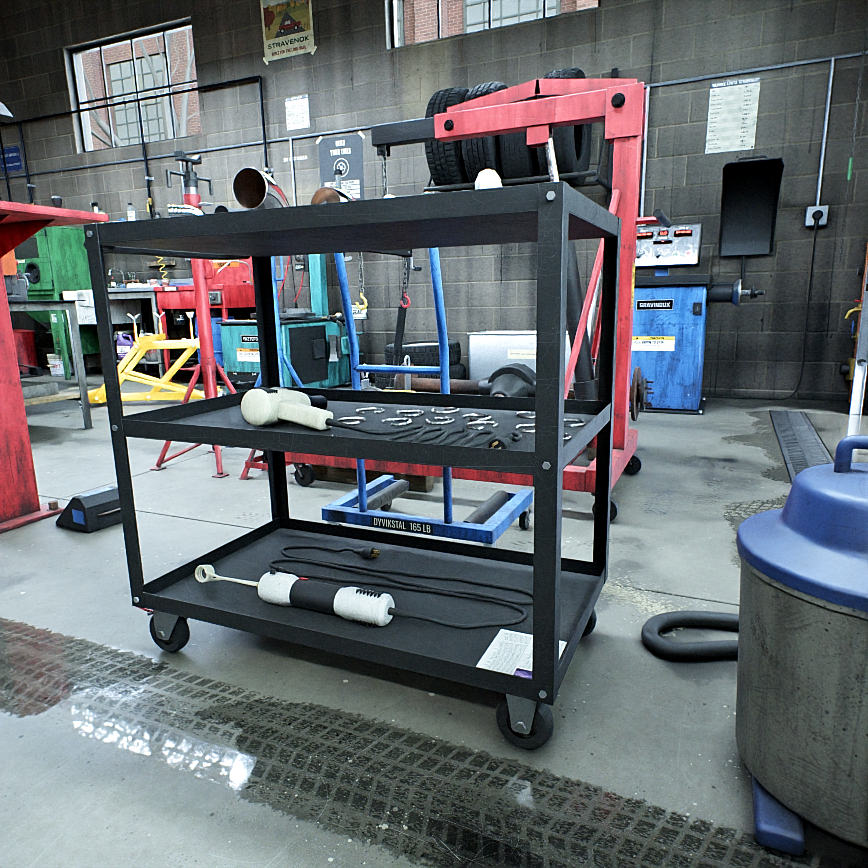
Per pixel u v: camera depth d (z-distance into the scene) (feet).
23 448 7.599
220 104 19.670
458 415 4.653
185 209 3.963
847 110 13.499
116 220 22.306
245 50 18.957
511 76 16.068
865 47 12.169
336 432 4.147
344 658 4.560
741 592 3.244
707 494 8.079
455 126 7.965
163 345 15.755
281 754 3.615
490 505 6.556
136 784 3.421
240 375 16.848
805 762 2.881
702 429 11.896
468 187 15.132
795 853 2.894
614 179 7.334
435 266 5.367
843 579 2.637
